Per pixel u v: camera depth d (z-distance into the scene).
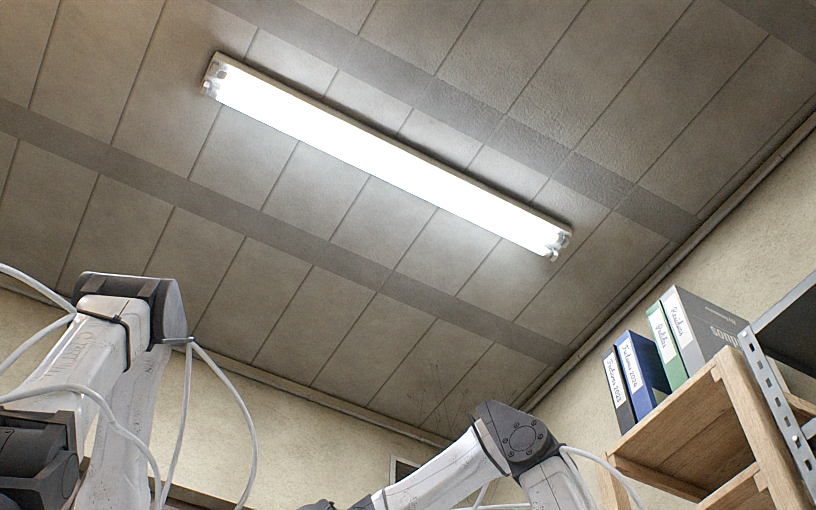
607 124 2.380
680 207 2.571
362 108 2.344
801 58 2.251
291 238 2.643
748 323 2.084
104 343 0.679
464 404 3.165
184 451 2.607
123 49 2.225
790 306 1.636
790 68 2.270
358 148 2.377
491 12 2.164
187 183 2.506
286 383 3.057
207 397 2.813
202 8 2.153
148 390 0.821
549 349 2.973
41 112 2.347
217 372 0.872
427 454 3.179
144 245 2.660
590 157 2.452
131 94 2.312
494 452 0.975
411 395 3.131
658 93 2.317
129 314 0.730
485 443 0.976
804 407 1.788
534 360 3.010
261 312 2.851
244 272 2.735
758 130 2.395
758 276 2.282
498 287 2.781
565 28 2.193
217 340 2.938
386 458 3.049
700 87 2.306
